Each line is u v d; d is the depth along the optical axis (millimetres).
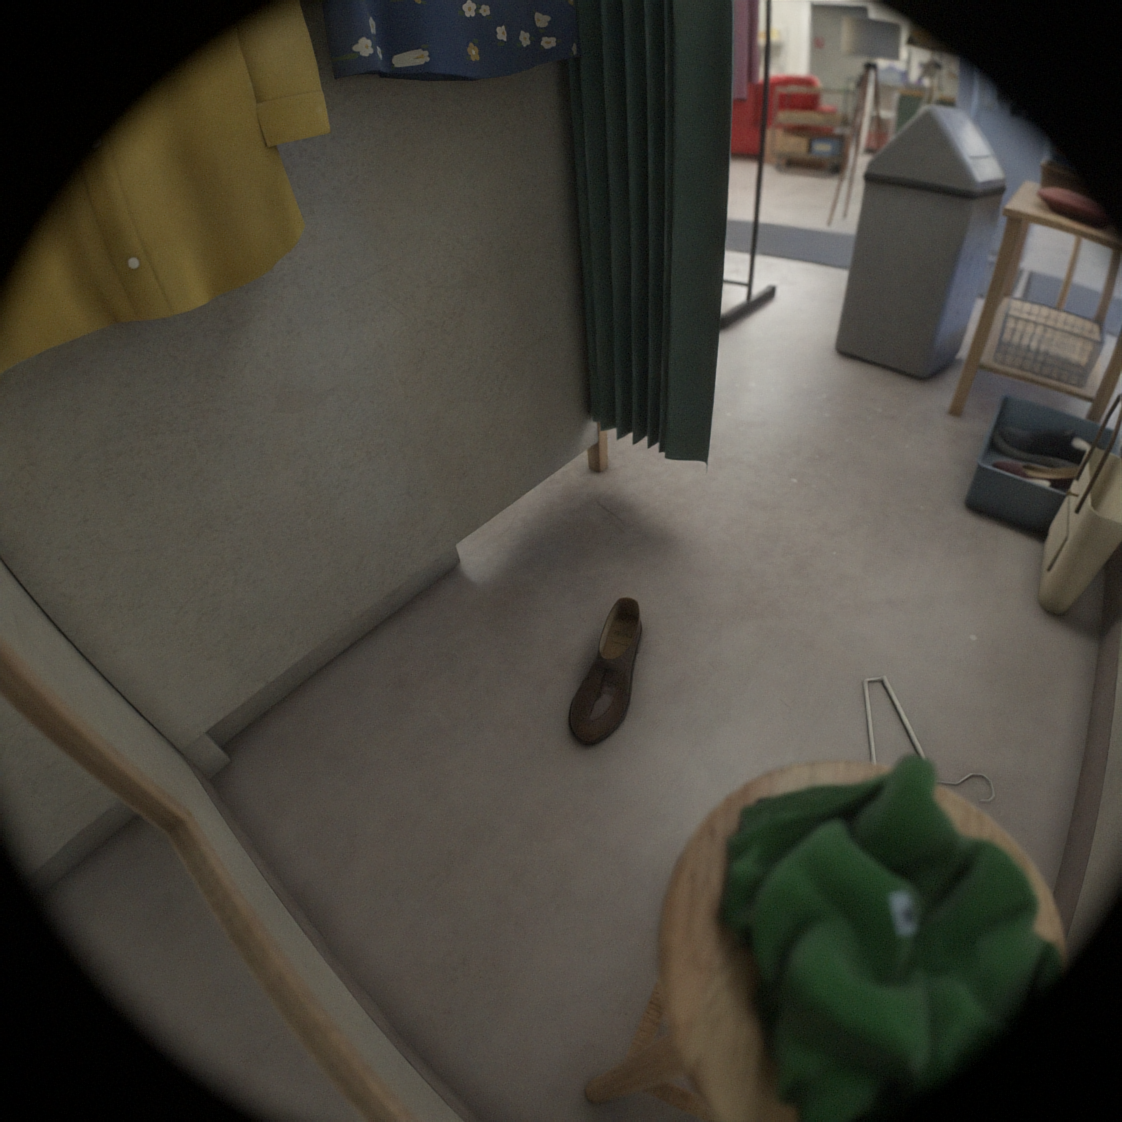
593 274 1112
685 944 346
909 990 266
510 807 879
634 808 863
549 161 986
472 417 1104
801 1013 267
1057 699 919
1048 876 707
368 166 742
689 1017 314
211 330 678
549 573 1270
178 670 820
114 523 672
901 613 1103
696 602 1171
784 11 6582
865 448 1551
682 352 1076
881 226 1675
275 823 877
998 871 304
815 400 1775
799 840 367
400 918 763
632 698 1011
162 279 521
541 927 745
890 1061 231
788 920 314
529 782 908
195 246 559
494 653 1111
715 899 366
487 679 1066
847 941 297
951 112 1415
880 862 331
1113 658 886
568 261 1134
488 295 1012
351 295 810
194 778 824
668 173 890
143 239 491
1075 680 942
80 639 685
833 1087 243
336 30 539
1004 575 1153
